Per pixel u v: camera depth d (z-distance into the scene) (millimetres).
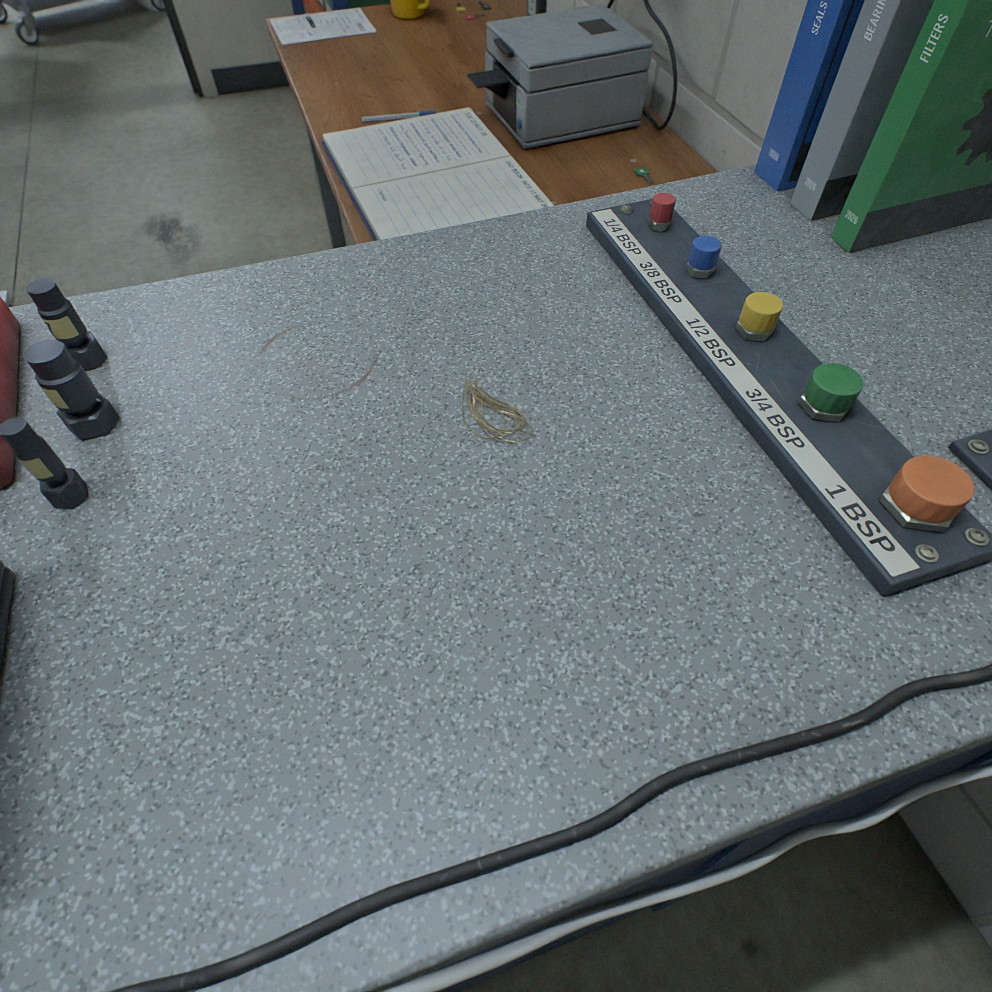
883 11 571
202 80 3020
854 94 615
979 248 667
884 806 431
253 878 341
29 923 331
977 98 577
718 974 1099
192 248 2352
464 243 682
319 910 332
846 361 571
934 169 621
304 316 612
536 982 1093
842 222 663
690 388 553
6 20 3567
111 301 625
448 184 1148
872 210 633
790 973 1101
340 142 1237
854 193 641
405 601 434
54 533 468
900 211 646
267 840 351
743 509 478
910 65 560
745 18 1076
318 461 507
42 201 2529
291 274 651
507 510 478
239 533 467
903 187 624
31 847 351
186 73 3212
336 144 1233
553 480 495
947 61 540
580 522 472
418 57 1509
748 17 1070
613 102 1246
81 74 3193
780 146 714
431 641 417
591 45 1186
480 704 393
